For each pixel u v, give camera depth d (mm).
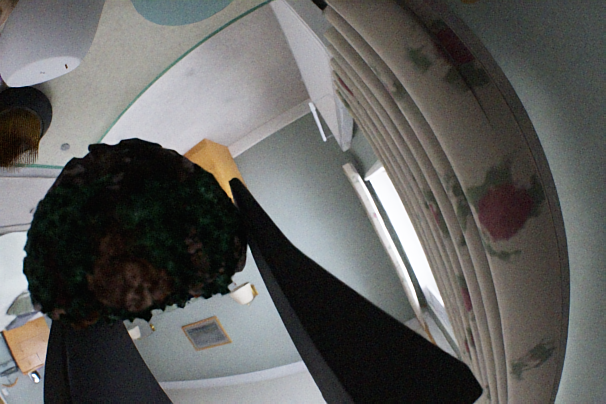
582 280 123
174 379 2502
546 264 118
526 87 137
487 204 144
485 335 209
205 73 1056
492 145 134
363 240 1957
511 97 100
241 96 1454
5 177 469
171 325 2401
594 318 91
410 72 153
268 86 1496
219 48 933
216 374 2332
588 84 59
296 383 1858
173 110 1192
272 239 50
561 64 78
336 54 271
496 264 146
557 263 111
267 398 1751
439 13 100
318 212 2013
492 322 177
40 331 1296
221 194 50
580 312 122
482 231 151
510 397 134
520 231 131
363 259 1964
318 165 1993
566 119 104
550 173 100
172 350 2441
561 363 87
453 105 143
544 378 109
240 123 1814
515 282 136
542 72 105
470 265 213
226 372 2300
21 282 440
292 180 2039
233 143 2107
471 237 183
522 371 127
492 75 98
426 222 325
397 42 151
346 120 925
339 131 1143
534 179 119
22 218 551
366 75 232
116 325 53
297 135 2012
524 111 102
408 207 399
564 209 146
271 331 2152
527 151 118
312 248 2037
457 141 148
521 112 100
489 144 135
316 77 823
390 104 227
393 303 1931
